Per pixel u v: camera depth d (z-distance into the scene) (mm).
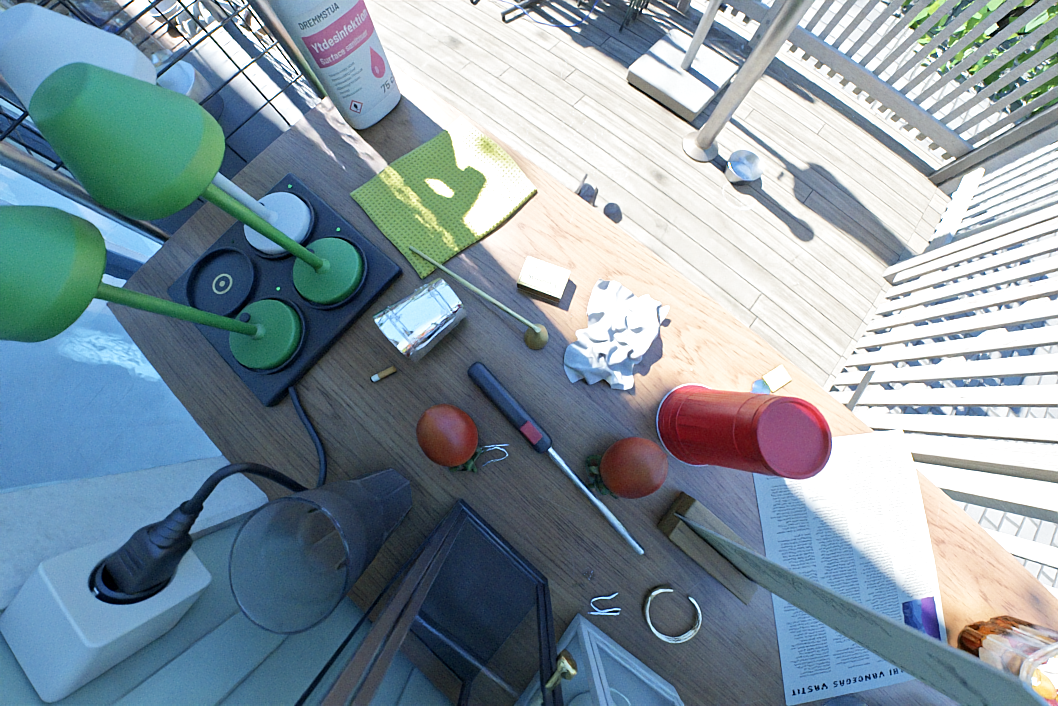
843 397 1050
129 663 144
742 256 1302
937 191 1375
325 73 289
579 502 288
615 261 330
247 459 294
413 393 305
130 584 138
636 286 325
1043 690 207
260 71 456
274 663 196
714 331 317
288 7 232
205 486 153
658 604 272
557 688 162
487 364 311
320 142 359
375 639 114
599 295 318
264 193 347
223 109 443
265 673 188
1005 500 552
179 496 227
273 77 453
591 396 305
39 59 125
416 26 1542
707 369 310
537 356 312
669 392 303
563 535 283
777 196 1356
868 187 1371
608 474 246
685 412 263
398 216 335
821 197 1358
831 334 1241
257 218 215
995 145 1131
